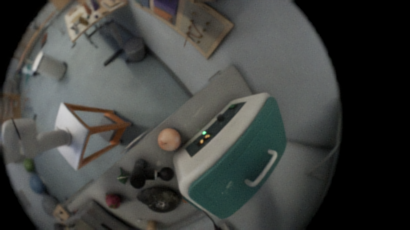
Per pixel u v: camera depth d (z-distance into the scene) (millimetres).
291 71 148
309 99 114
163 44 784
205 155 211
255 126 181
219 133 245
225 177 178
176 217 396
